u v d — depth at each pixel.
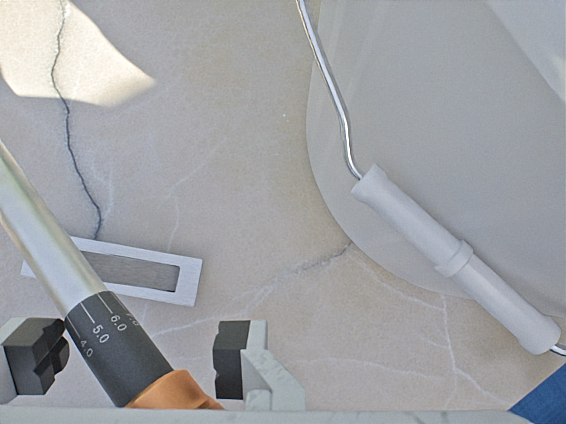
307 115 0.307
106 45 0.336
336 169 0.238
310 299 0.317
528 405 0.316
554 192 0.088
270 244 0.321
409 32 0.100
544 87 0.071
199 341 0.309
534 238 0.110
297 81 0.340
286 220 0.324
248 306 0.314
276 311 0.315
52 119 0.326
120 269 0.272
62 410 0.085
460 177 0.117
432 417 0.084
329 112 0.206
